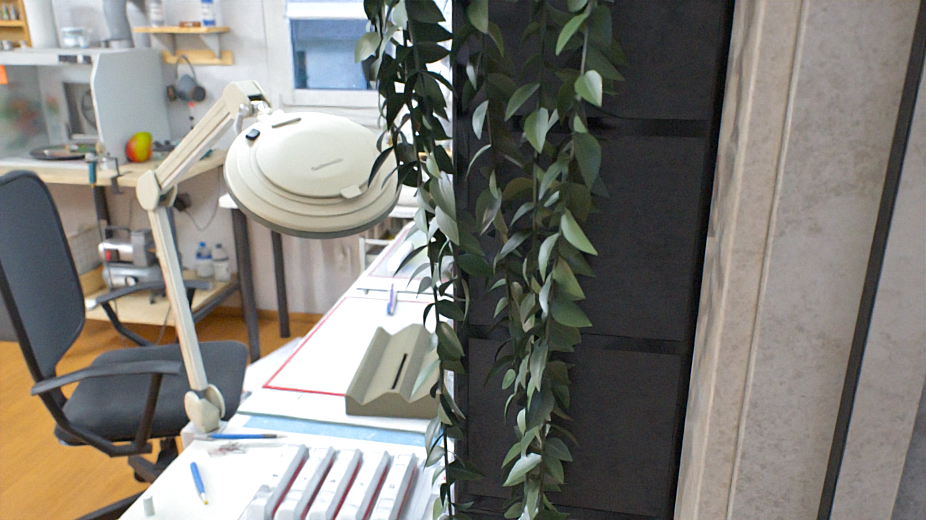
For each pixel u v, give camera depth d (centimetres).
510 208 42.6
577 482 50.6
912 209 30.7
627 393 47.6
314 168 87.7
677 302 44.9
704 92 40.5
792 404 35.9
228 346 228.0
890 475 34.9
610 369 47.2
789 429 36.4
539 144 34.6
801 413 36.0
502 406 49.7
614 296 45.5
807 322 34.4
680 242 43.6
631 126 41.8
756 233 34.0
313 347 171.2
